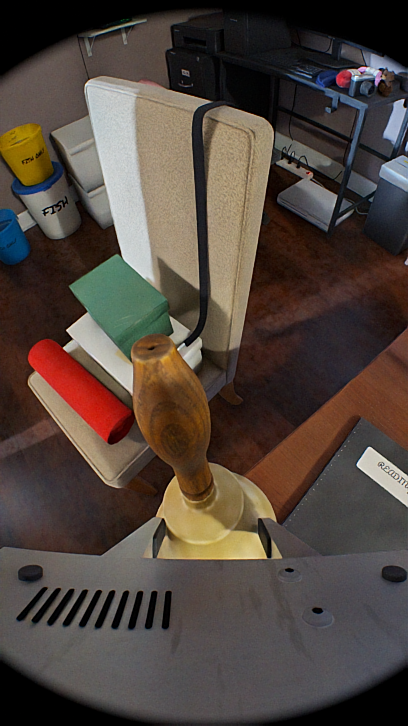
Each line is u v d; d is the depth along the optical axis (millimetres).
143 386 90
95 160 1588
